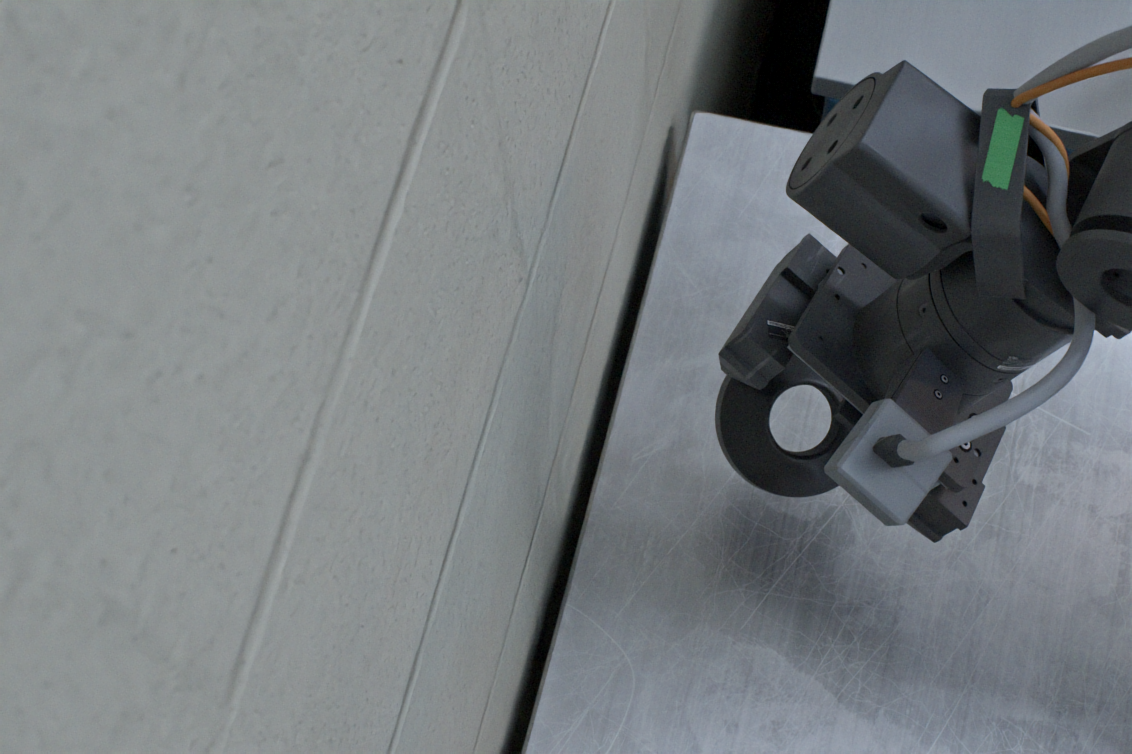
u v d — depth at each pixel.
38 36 0.202
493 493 0.635
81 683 0.263
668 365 0.907
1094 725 0.817
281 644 0.380
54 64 0.208
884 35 0.982
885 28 0.984
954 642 0.838
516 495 0.696
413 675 0.553
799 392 0.896
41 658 0.245
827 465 0.597
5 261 0.207
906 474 0.591
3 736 0.236
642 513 0.875
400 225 0.404
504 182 0.521
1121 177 0.521
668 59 0.895
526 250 0.588
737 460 0.771
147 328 0.259
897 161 0.559
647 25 0.777
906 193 0.564
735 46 1.356
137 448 0.266
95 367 0.243
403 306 0.426
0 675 0.231
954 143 0.567
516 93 0.508
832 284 0.674
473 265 0.502
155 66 0.239
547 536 0.833
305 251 0.333
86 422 0.244
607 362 0.927
